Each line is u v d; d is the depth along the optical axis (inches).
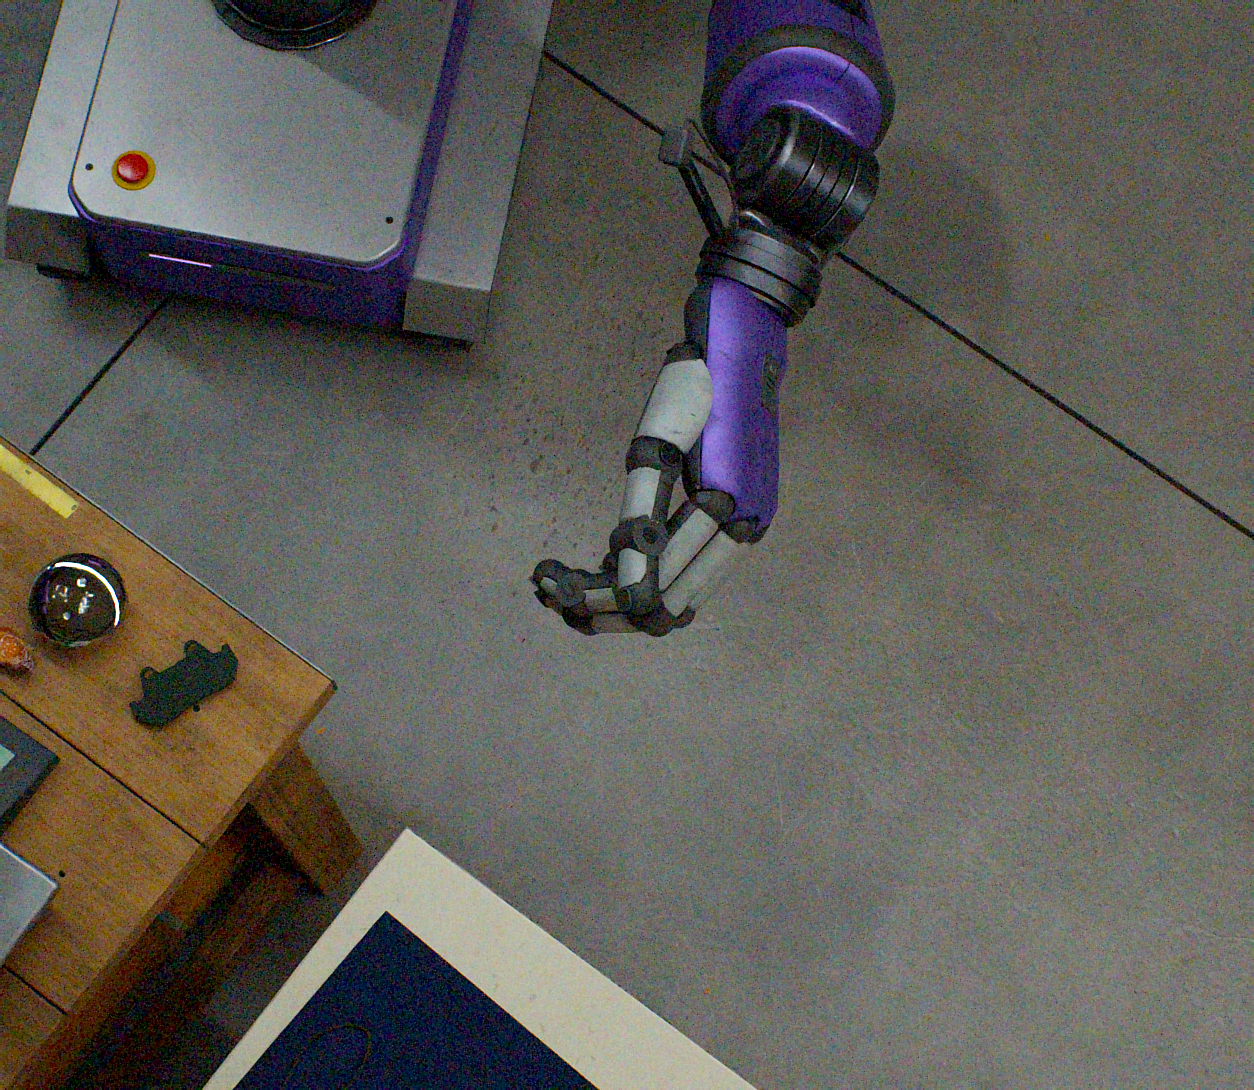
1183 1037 105.29
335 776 107.48
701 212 66.24
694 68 117.31
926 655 109.65
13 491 74.77
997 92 117.36
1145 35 118.39
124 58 104.59
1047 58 117.92
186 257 104.87
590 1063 73.58
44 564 74.16
